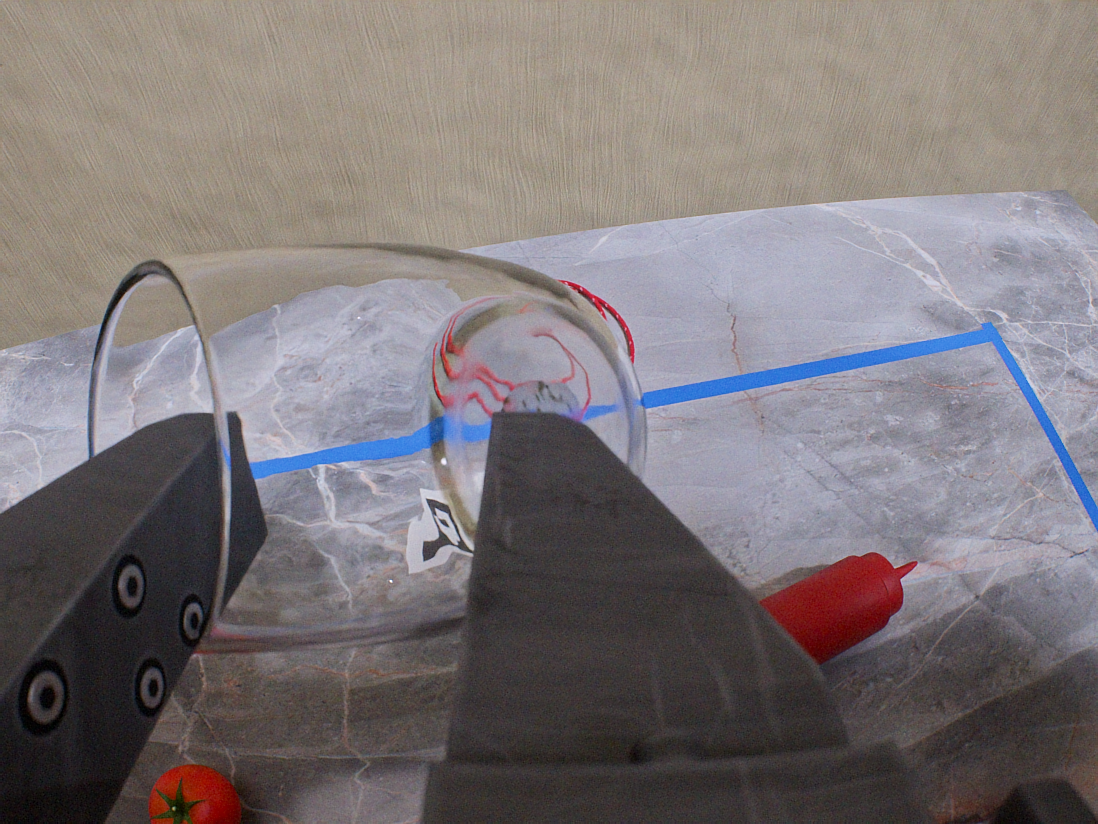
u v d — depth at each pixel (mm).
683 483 486
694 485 484
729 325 570
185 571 91
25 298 690
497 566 73
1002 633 401
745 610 66
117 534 77
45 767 55
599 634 64
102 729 65
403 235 757
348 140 642
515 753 50
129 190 621
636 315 578
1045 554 432
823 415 515
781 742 50
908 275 605
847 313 576
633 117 682
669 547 76
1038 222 662
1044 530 444
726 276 603
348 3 525
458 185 716
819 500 473
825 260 616
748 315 576
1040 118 742
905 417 511
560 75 628
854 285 596
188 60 528
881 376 535
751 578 442
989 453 488
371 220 731
